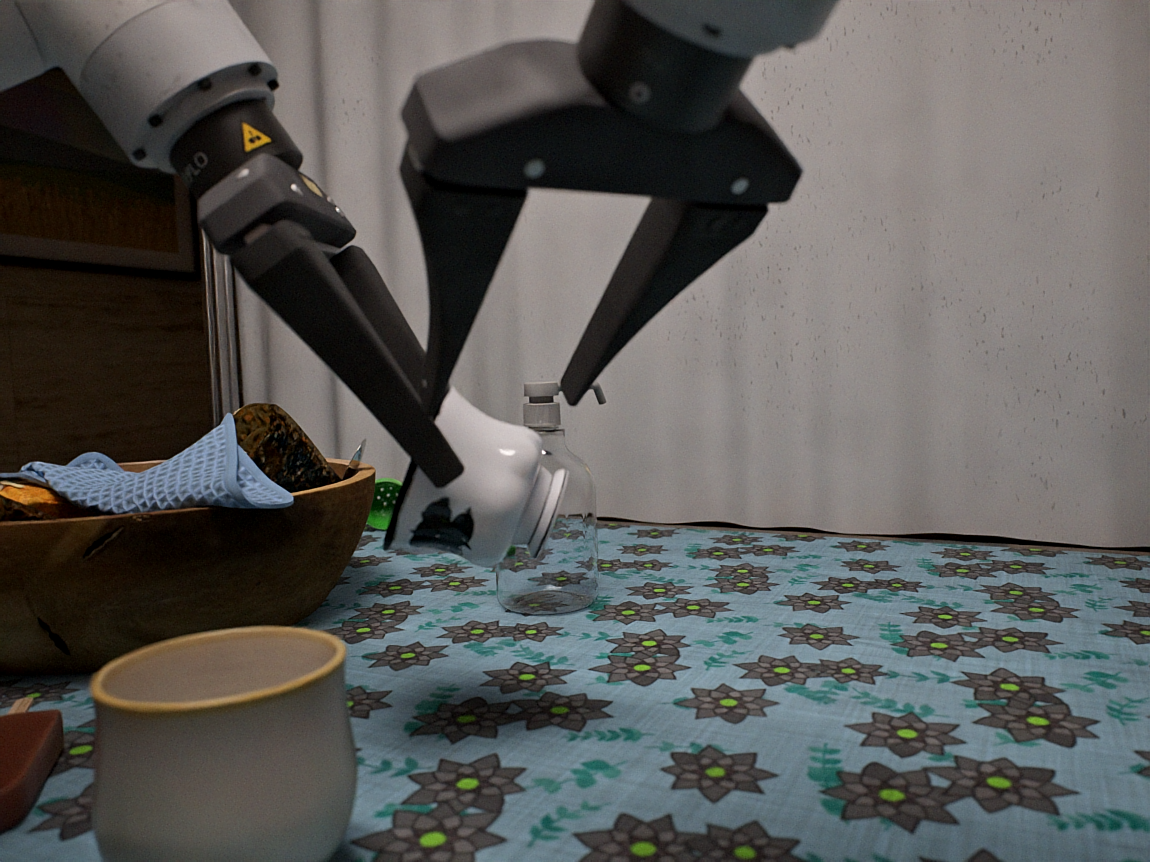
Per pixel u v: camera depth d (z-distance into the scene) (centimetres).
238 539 57.3
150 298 318.6
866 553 84.8
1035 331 87.3
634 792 39.5
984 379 90.7
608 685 52.5
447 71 27.6
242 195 35.9
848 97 92.5
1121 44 81.4
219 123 40.0
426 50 115.1
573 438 109.1
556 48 28.3
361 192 121.8
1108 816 36.3
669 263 35.2
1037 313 87.0
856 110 92.3
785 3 23.7
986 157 88.8
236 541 57.3
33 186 278.5
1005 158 87.9
